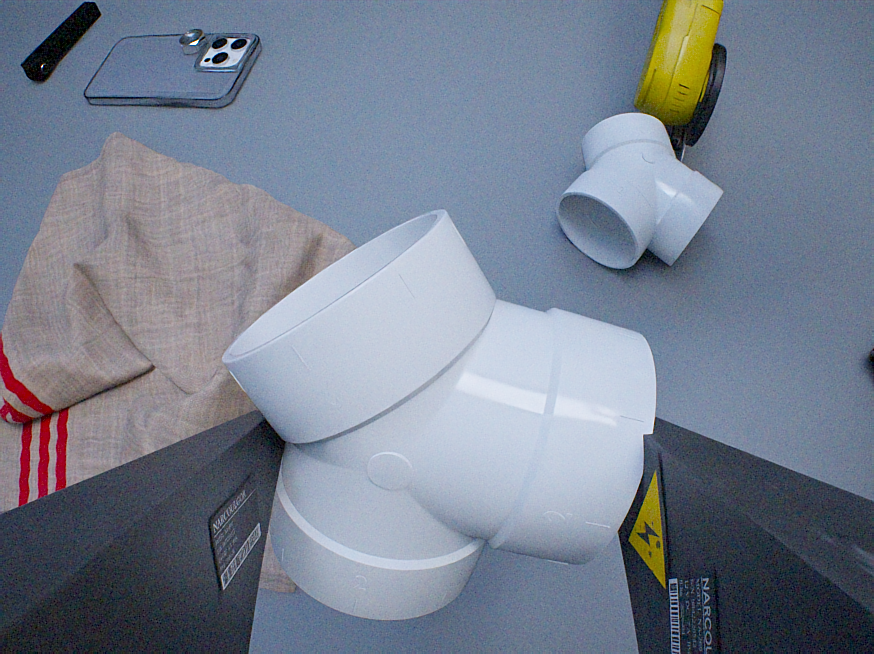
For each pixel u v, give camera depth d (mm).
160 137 366
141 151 348
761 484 67
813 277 320
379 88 374
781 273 321
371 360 92
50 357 275
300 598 261
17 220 347
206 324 304
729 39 400
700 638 65
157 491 69
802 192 344
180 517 71
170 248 322
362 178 347
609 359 104
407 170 349
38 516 56
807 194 344
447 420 98
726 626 59
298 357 91
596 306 315
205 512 80
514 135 358
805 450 281
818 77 389
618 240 323
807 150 358
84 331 290
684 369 301
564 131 359
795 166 352
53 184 357
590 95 371
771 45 401
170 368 293
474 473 99
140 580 57
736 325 309
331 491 106
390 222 335
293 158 354
